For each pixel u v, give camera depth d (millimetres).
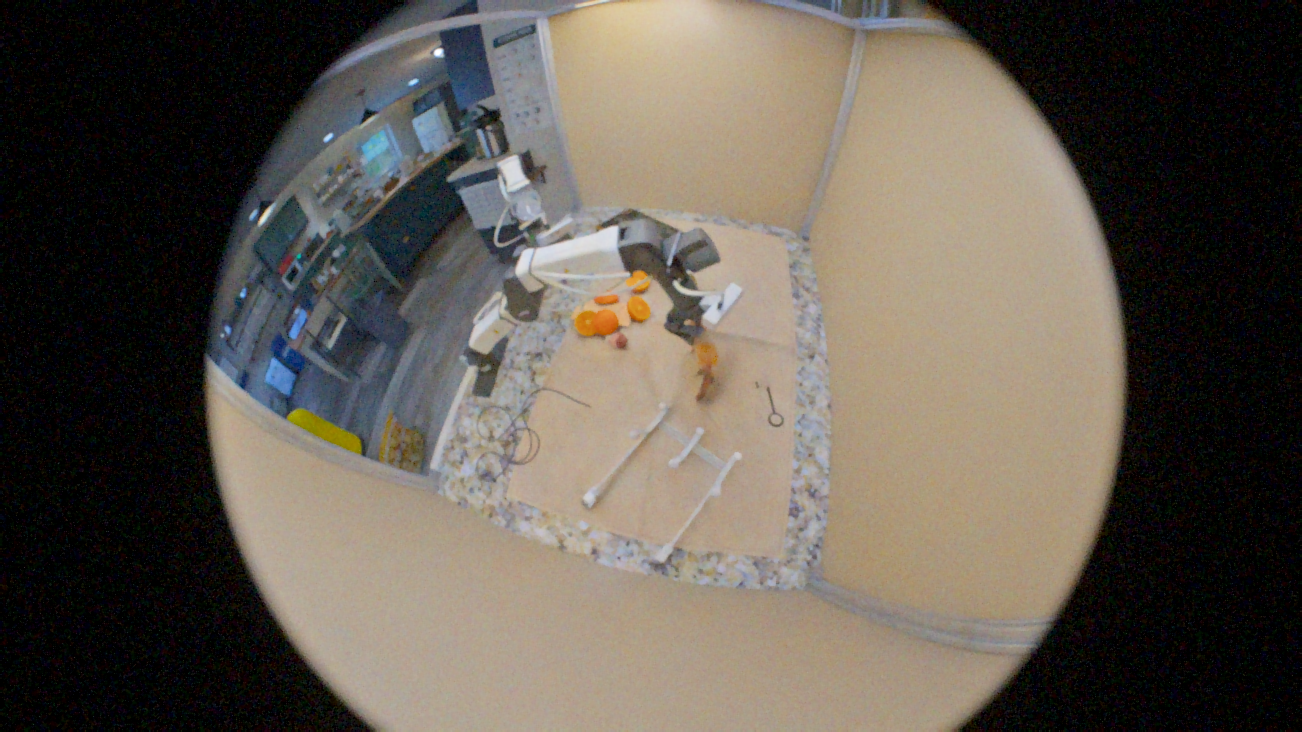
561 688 100
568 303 823
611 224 852
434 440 1353
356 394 1492
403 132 2284
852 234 598
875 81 283
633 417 659
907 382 370
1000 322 167
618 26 358
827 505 551
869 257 517
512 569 310
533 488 581
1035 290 100
